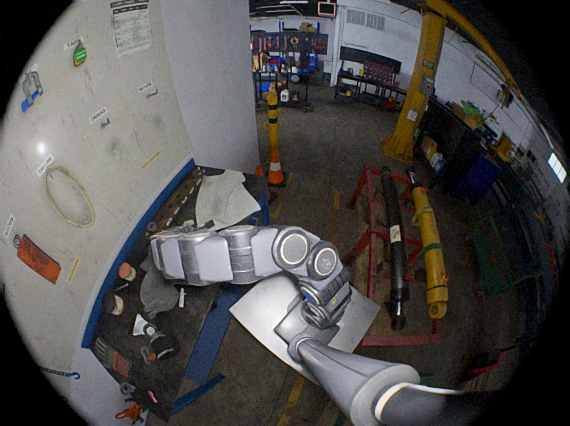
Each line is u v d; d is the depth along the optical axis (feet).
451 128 5.124
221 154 4.593
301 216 6.115
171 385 1.043
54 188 0.751
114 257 1.873
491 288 2.799
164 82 1.925
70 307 0.816
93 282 1.334
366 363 0.264
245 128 5.558
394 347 3.135
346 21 12.004
